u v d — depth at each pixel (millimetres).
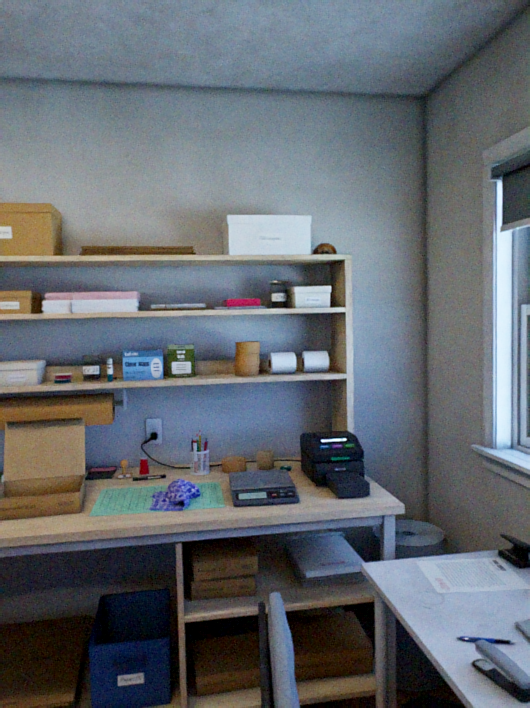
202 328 2526
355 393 2662
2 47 2071
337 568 2047
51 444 2115
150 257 2213
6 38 2007
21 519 1848
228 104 2489
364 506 1896
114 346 2467
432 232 2604
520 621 1429
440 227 2527
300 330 2601
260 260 2315
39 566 2467
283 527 1876
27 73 2290
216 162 2495
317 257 2324
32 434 2113
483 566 1780
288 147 2544
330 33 2026
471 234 2272
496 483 2155
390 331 2673
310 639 2128
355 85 2485
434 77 2421
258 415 2590
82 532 1734
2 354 2392
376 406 2683
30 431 2116
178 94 2452
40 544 1749
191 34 2010
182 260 2245
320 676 2055
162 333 2498
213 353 2540
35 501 1860
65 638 2220
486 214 2133
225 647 2136
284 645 1107
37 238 2149
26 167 2366
